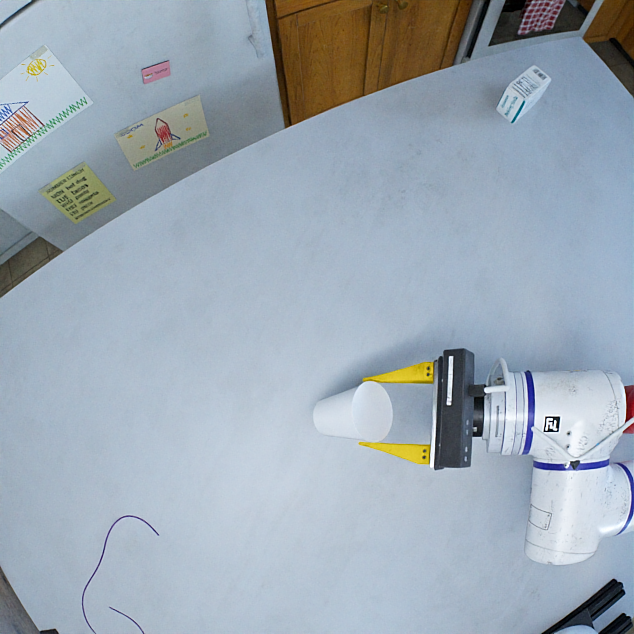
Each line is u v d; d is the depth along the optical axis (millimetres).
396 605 651
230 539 679
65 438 713
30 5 451
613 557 647
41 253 1632
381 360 736
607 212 786
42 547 667
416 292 757
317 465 704
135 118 876
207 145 1115
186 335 748
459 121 825
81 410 723
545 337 738
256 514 688
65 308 761
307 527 683
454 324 745
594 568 646
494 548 667
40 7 464
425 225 780
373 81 1486
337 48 1240
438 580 659
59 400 727
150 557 671
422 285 759
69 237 1134
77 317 757
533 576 651
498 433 461
